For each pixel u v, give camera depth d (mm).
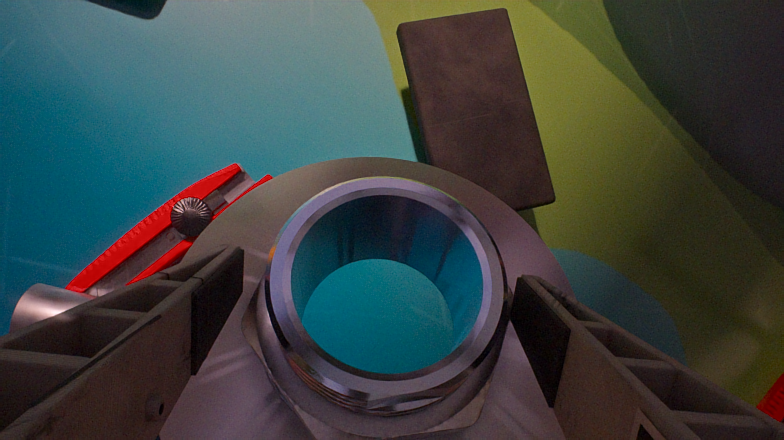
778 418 345
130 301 82
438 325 328
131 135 312
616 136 360
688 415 61
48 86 308
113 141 310
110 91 313
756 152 376
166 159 314
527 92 310
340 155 330
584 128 357
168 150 315
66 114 308
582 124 357
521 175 304
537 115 353
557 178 350
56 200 302
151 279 88
